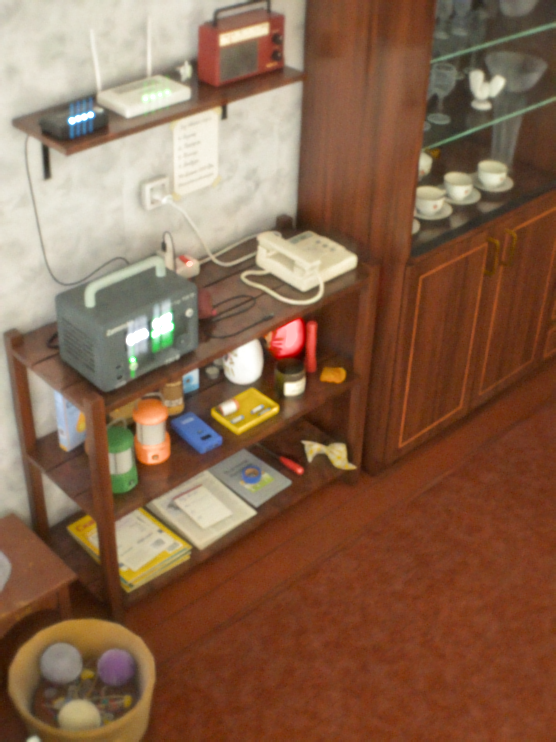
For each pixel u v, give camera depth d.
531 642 2.784
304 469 3.184
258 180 2.916
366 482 3.295
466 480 3.308
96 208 2.555
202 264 2.858
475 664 2.721
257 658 2.721
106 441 2.391
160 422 2.626
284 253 2.759
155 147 2.597
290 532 3.108
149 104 2.291
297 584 2.936
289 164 2.975
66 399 2.391
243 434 2.804
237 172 2.843
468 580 2.964
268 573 2.973
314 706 2.603
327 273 2.778
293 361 2.948
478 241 3.013
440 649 2.761
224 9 2.376
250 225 2.978
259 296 2.744
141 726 2.429
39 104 2.298
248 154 2.840
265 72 2.524
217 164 2.773
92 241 2.594
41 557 2.635
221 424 2.835
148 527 2.926
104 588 2.677
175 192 2.715
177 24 2.463
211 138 2.714
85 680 2.514
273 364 3.063
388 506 3.210
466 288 3.086
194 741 2.506
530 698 2.634
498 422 3.558
